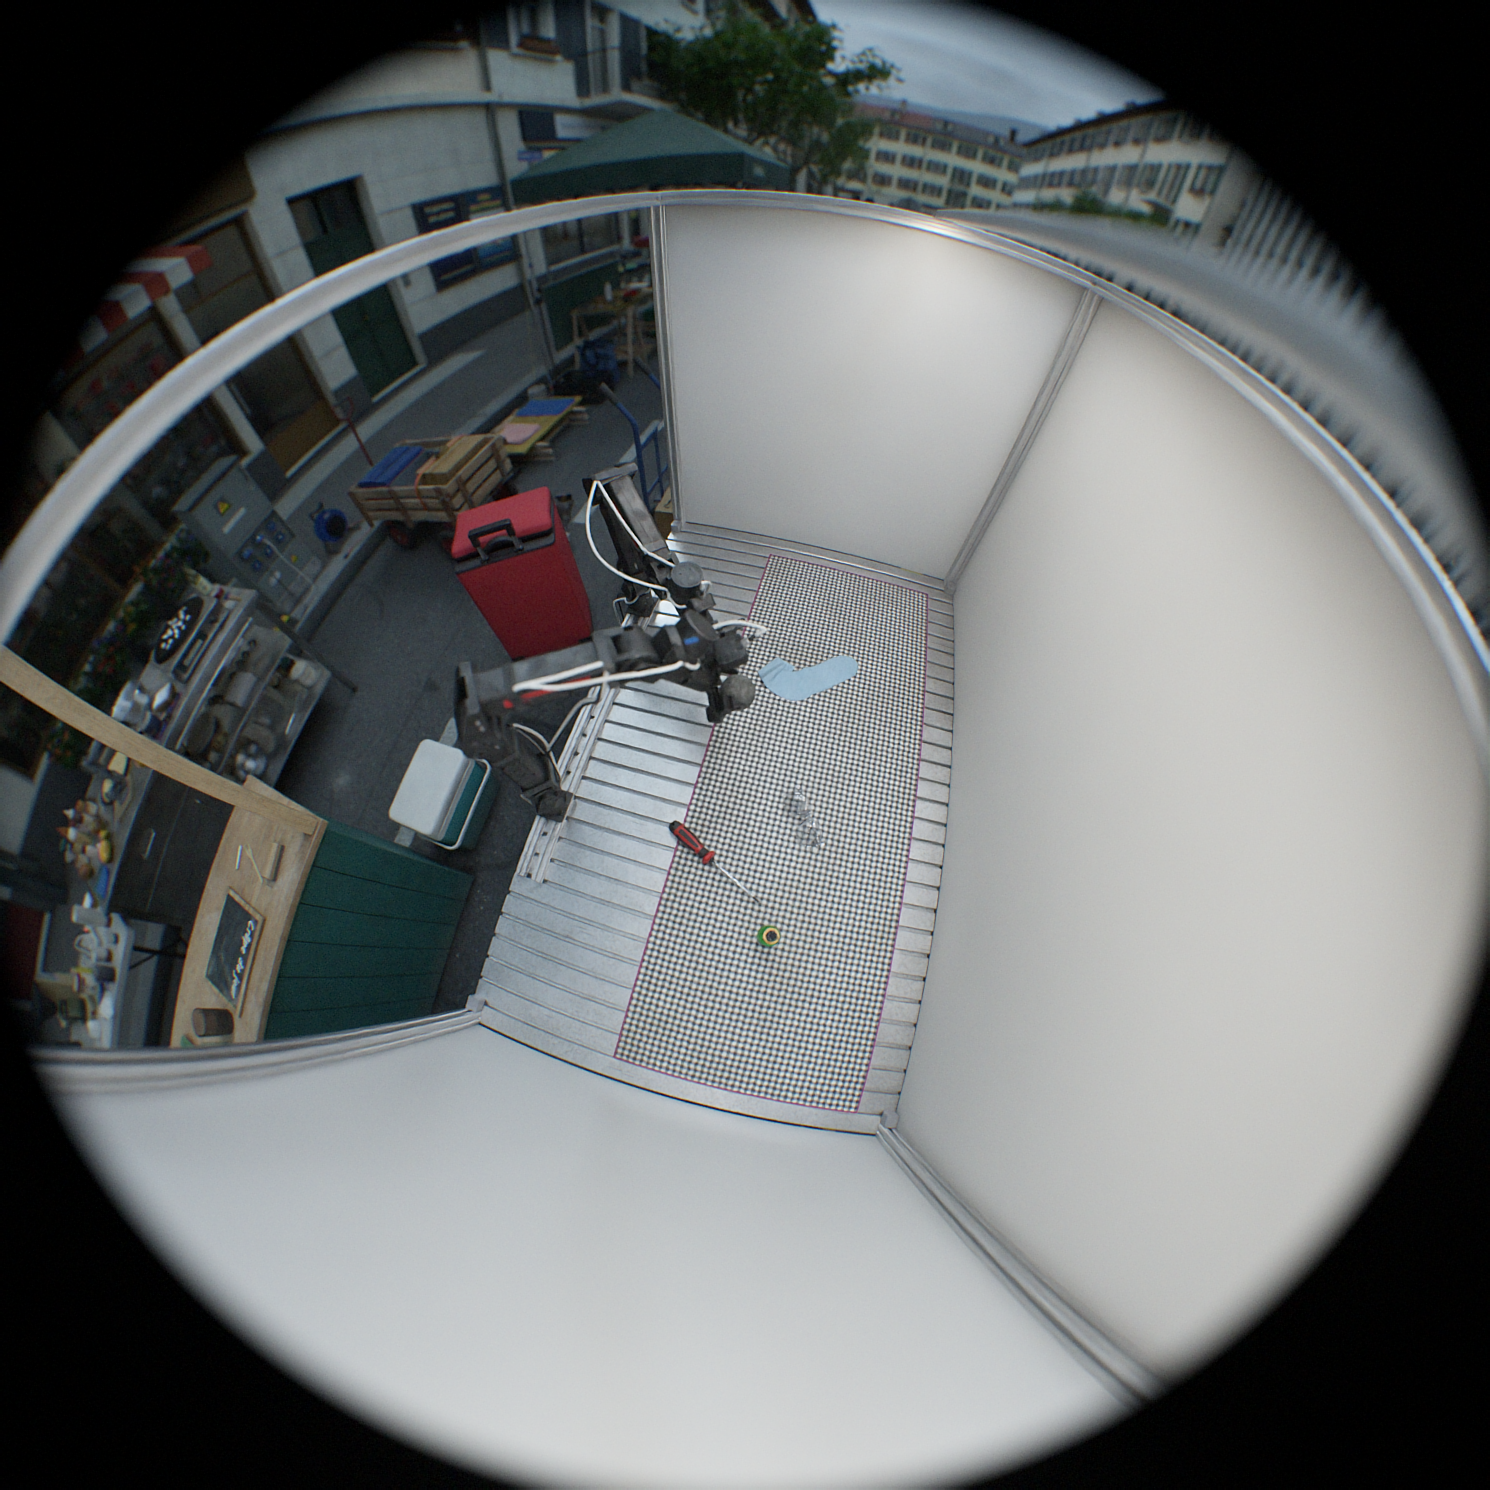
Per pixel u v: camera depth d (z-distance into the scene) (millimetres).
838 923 853
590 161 1584
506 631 1825
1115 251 66
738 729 1025
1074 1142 288
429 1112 370
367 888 1055
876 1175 503
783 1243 316
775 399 896
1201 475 308
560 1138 440
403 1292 118
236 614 1205
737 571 1234
